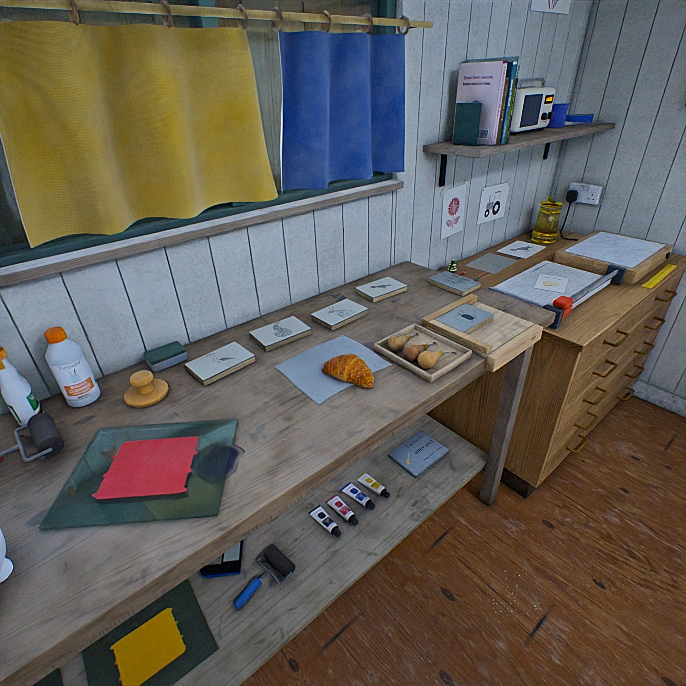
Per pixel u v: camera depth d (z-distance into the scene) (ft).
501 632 4.402
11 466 2.731
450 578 4.893
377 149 4.350
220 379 3.455
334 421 2.980
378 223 4.963
